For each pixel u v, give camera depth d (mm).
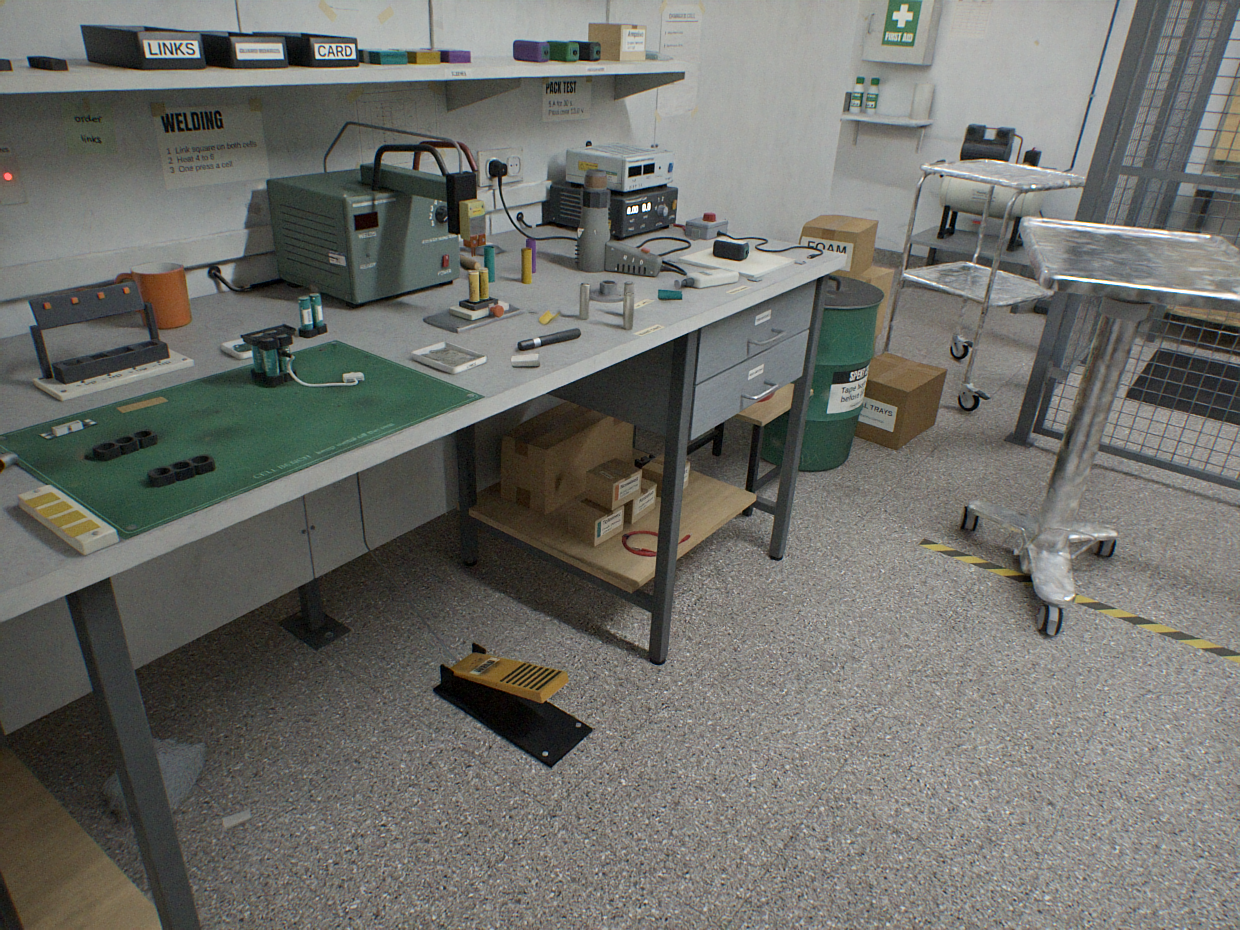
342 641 2168
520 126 2152
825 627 2310
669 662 2156
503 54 2077
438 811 1728
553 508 2400
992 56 5060
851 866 1661
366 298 1610
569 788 1794
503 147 2129
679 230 2330
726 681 2104
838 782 1842
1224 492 3110
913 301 5071
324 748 1859
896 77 5412
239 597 1963
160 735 1870
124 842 1635
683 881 1615
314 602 2161
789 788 1822
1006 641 2294
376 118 1820
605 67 1958
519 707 1977
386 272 1628
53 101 1357
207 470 1040
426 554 2525
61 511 925
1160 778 1897
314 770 1805
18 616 1590
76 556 882
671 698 2043
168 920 1158
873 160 5666
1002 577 2561
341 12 1718
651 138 2635
